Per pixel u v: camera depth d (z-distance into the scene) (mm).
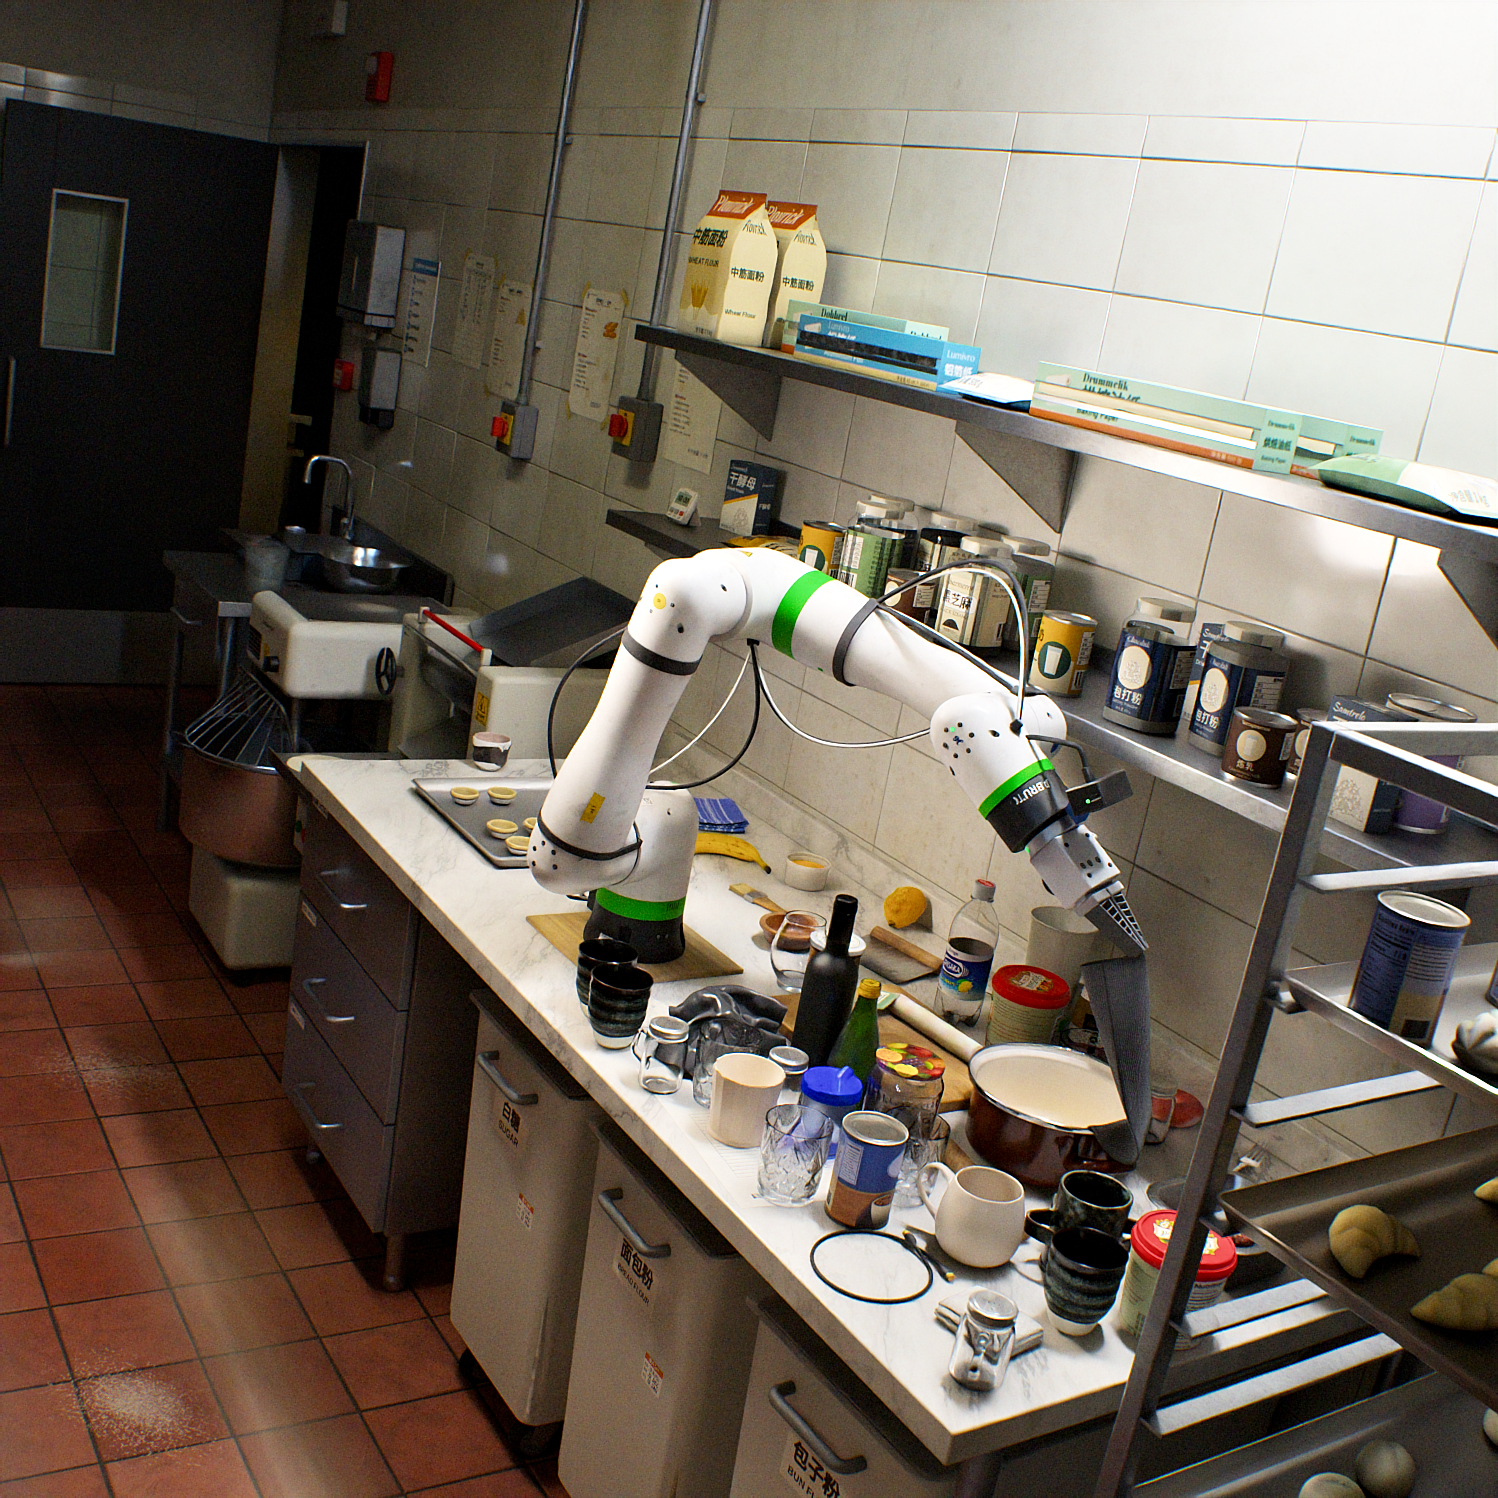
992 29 2729
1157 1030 2423
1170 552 2413
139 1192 3127
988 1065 2151
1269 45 2248
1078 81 2562
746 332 2990
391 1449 2578
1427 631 2053
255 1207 3156
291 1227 3114
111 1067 3559
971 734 1977
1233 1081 1442
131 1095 3462
